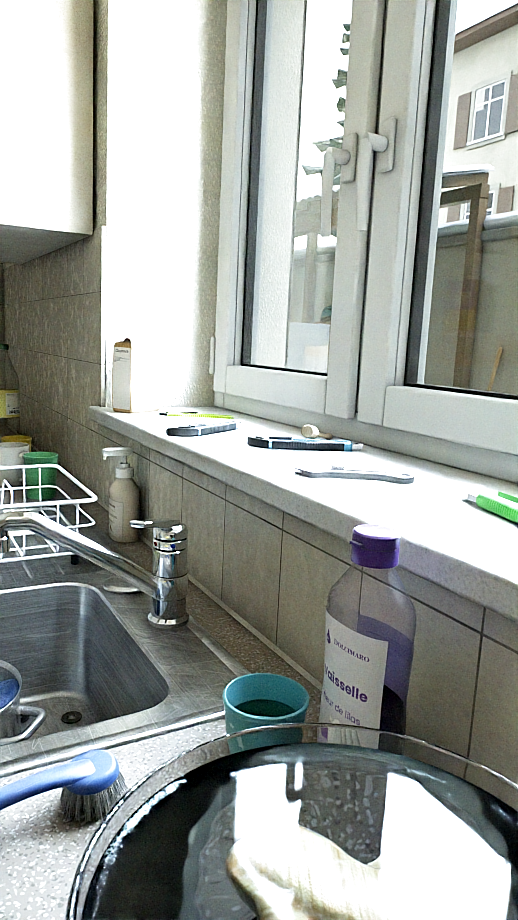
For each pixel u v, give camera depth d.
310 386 1.137
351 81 1.005
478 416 0.817
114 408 1.329
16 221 1.322
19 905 0.426
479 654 0.516
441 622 0.551
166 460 1.083
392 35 0.922
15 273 2.225
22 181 1.314
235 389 1.382
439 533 0.570
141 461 1.191
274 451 0.949
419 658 0.576
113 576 0.984
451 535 0.566
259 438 0.976
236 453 0.917
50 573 1.018
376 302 0.976
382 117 0.947
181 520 1.038
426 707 0.571
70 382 1.625
